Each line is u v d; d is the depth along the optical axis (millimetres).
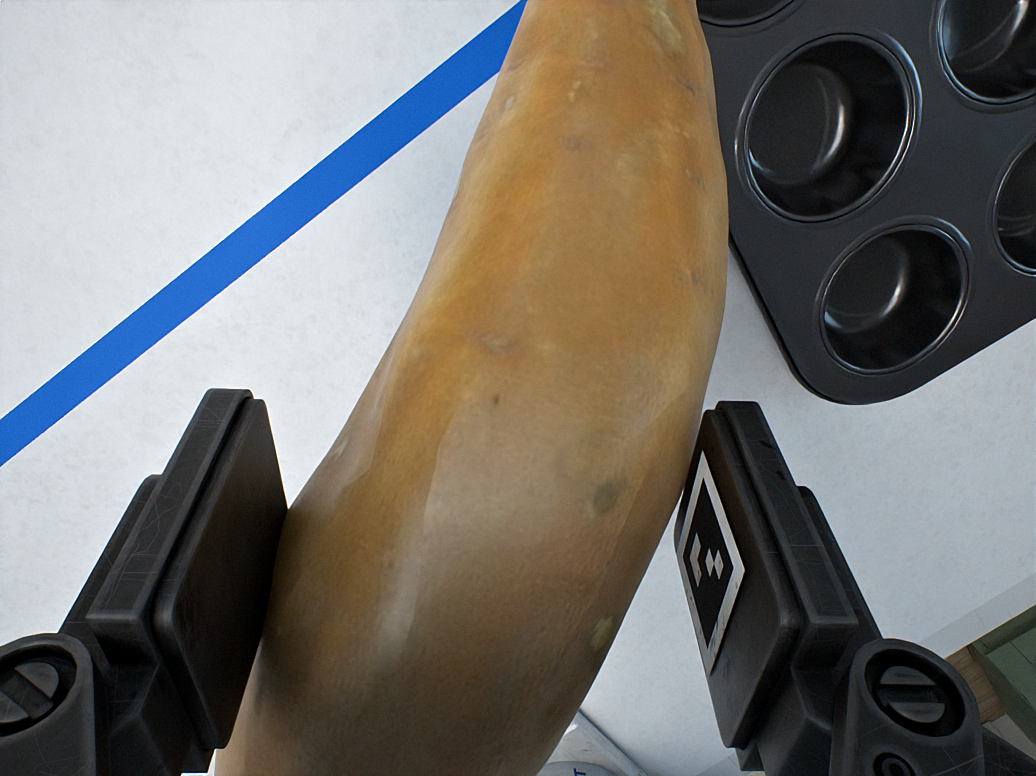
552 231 102
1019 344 370
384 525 97
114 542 89
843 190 299
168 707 79
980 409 384
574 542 97
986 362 372
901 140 284
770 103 298
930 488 403
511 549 96
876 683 75
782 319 309
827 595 78
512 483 95
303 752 97
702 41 120
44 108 260
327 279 302
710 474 103
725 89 264
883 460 389
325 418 329
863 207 292
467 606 96
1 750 63
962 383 375
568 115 107
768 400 361
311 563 102
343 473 109
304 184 285
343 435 117
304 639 99
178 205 281
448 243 112
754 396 359
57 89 258
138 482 329
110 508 332
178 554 79
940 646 467
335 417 330
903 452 389
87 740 64
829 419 372
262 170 280
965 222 302
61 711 66
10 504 324
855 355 334
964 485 406
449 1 265
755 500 90
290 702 98
